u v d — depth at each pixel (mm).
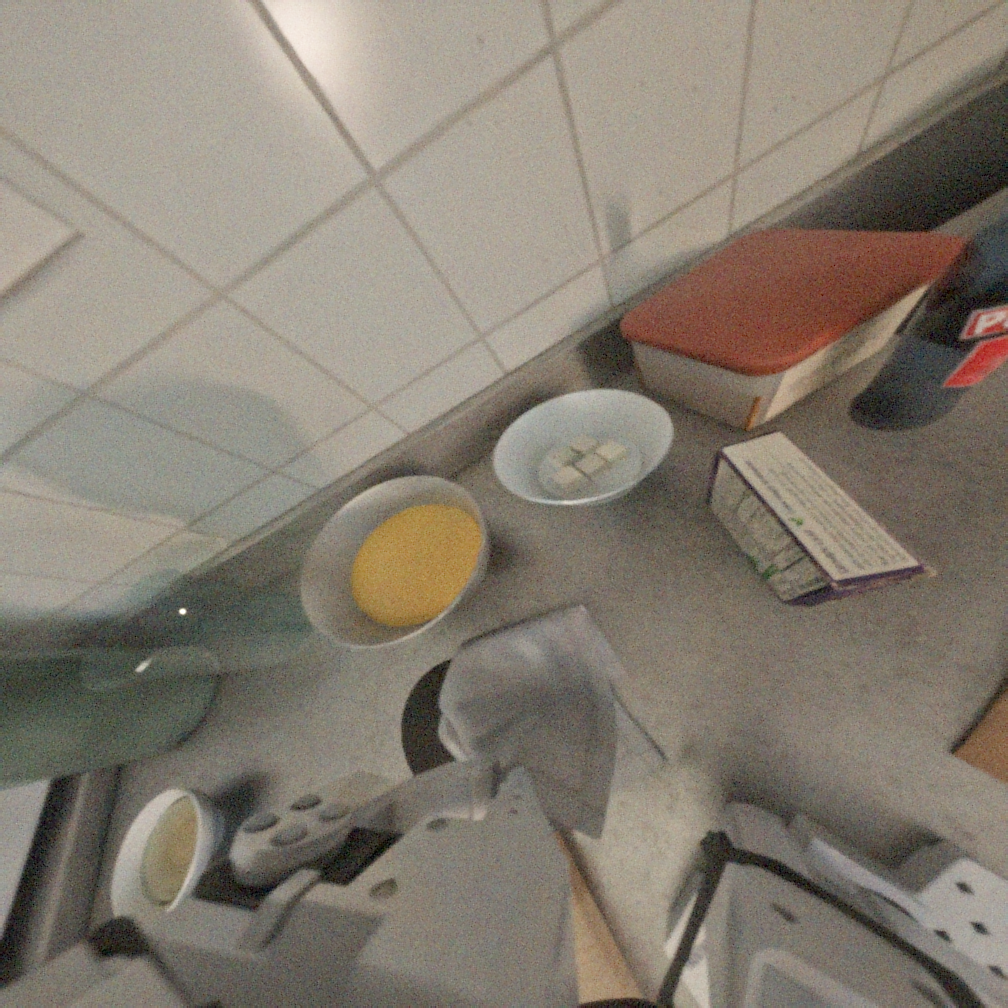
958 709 135
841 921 73
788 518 130
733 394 199
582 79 156
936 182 262
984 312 125
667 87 169
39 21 103
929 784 129
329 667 268
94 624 324
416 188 164
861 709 145
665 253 240
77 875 252
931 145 235
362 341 211
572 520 247
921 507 171
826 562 119
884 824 128
